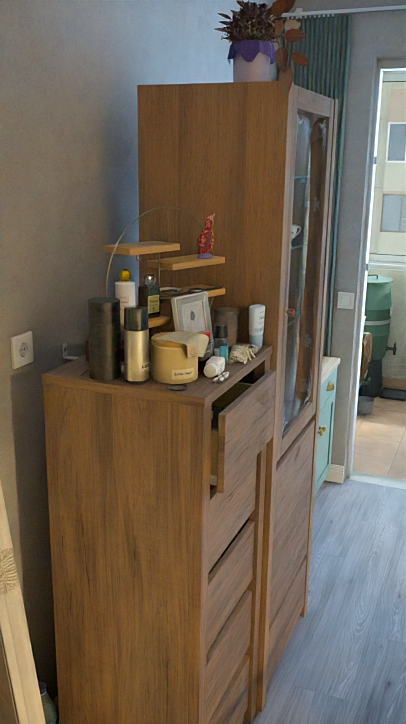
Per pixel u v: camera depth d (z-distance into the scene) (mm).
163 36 2427
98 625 1854
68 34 1919
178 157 1990
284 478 2287
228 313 1936
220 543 1836
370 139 3605
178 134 1974
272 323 2005
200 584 1696
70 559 1835
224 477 1658
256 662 2285
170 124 1976
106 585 1810
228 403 2025
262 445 1927
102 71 2097
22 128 1785
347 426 3976
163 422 1623
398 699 2422
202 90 1917
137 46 2271
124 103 2237
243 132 1902
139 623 1799
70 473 1765
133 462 1683
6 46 1694
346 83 3497
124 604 1802
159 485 1671
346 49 3452
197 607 1716
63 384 1704
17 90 1750
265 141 1886
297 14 3496
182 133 1969
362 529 3541
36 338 1945
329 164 2358
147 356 1651
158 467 1659
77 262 2092
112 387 1652
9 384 1858
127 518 1731
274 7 1797
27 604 2057
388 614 2877
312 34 3497
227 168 1944
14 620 1727
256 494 2092
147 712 1863
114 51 2146
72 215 2039
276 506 2232
